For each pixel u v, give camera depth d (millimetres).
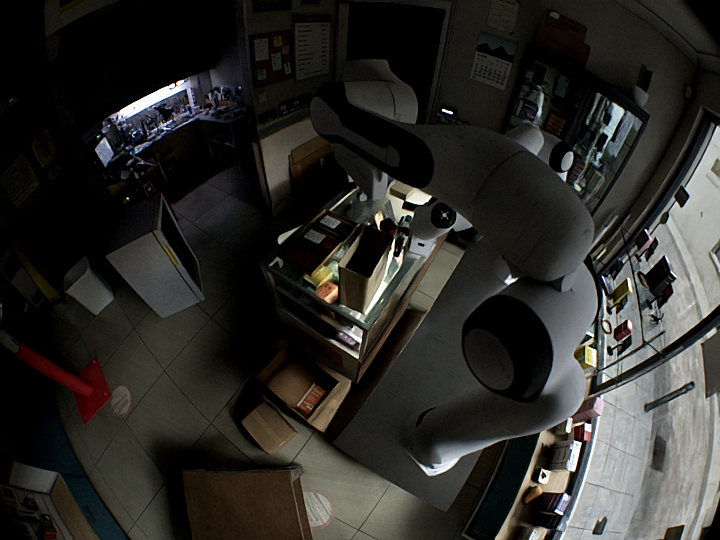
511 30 1109
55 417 982
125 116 2082
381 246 966
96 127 1784
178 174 3162
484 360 215
